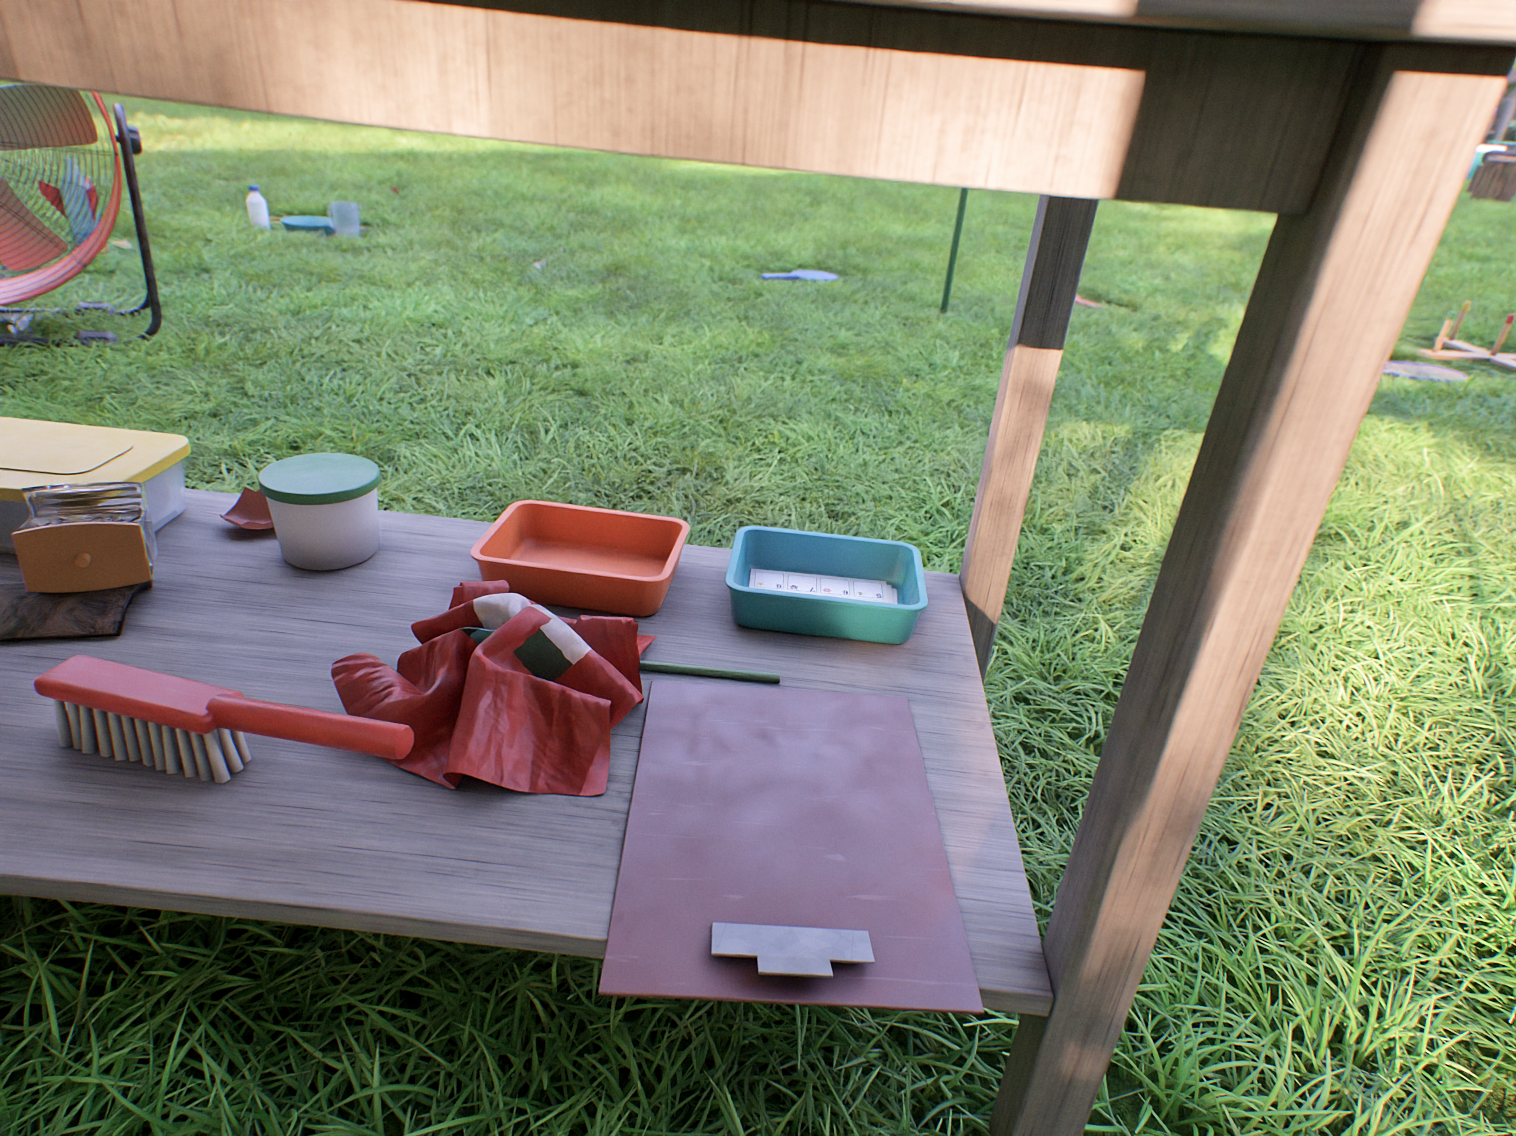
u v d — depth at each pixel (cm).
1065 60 36.9
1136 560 164.4
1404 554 165.5
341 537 95.6
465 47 38.4
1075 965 57.3
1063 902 59.2
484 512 156.9
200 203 373.5
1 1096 66.9
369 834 65.9
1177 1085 75.0
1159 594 49.2
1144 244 487.4
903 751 78.2
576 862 65.1
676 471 183.3
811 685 86.0
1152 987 82.9
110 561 85.6
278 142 537.8
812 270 383.4
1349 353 39.8
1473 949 93.0
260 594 92.0
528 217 408.4
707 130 39.0
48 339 209.6
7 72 40.3
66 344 207.9
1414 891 100.3
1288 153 37.8
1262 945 90.2
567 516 103.9
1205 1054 78.8
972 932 62.6
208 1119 66.4
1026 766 112.8
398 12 38.0
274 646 84.6
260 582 94.0
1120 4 32.3
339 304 267.3
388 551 101.7
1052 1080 62.2
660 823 68.6
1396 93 35.5
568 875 64.0
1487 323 374.1
